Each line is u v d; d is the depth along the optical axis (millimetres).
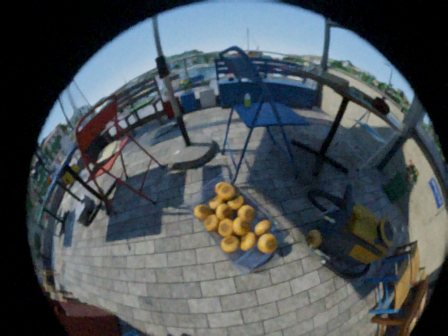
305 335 463
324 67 963
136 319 500
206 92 1412
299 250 714
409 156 450
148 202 907
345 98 448
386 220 361
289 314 548
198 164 1027
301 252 708
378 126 794
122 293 578
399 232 648
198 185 949
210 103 1603
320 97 1639
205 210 704
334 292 568
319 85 1398
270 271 673
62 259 557
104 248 728
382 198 842
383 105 223
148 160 1150
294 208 837
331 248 599
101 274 618
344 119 1387
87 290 501
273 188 911
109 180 1098
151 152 1212
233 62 328
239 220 635
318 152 1041
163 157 1140
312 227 772
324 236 592
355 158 1094
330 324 466
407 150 452
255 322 542
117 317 467
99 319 281
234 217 816
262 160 1039
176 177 1000
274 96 1483
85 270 598
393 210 768
